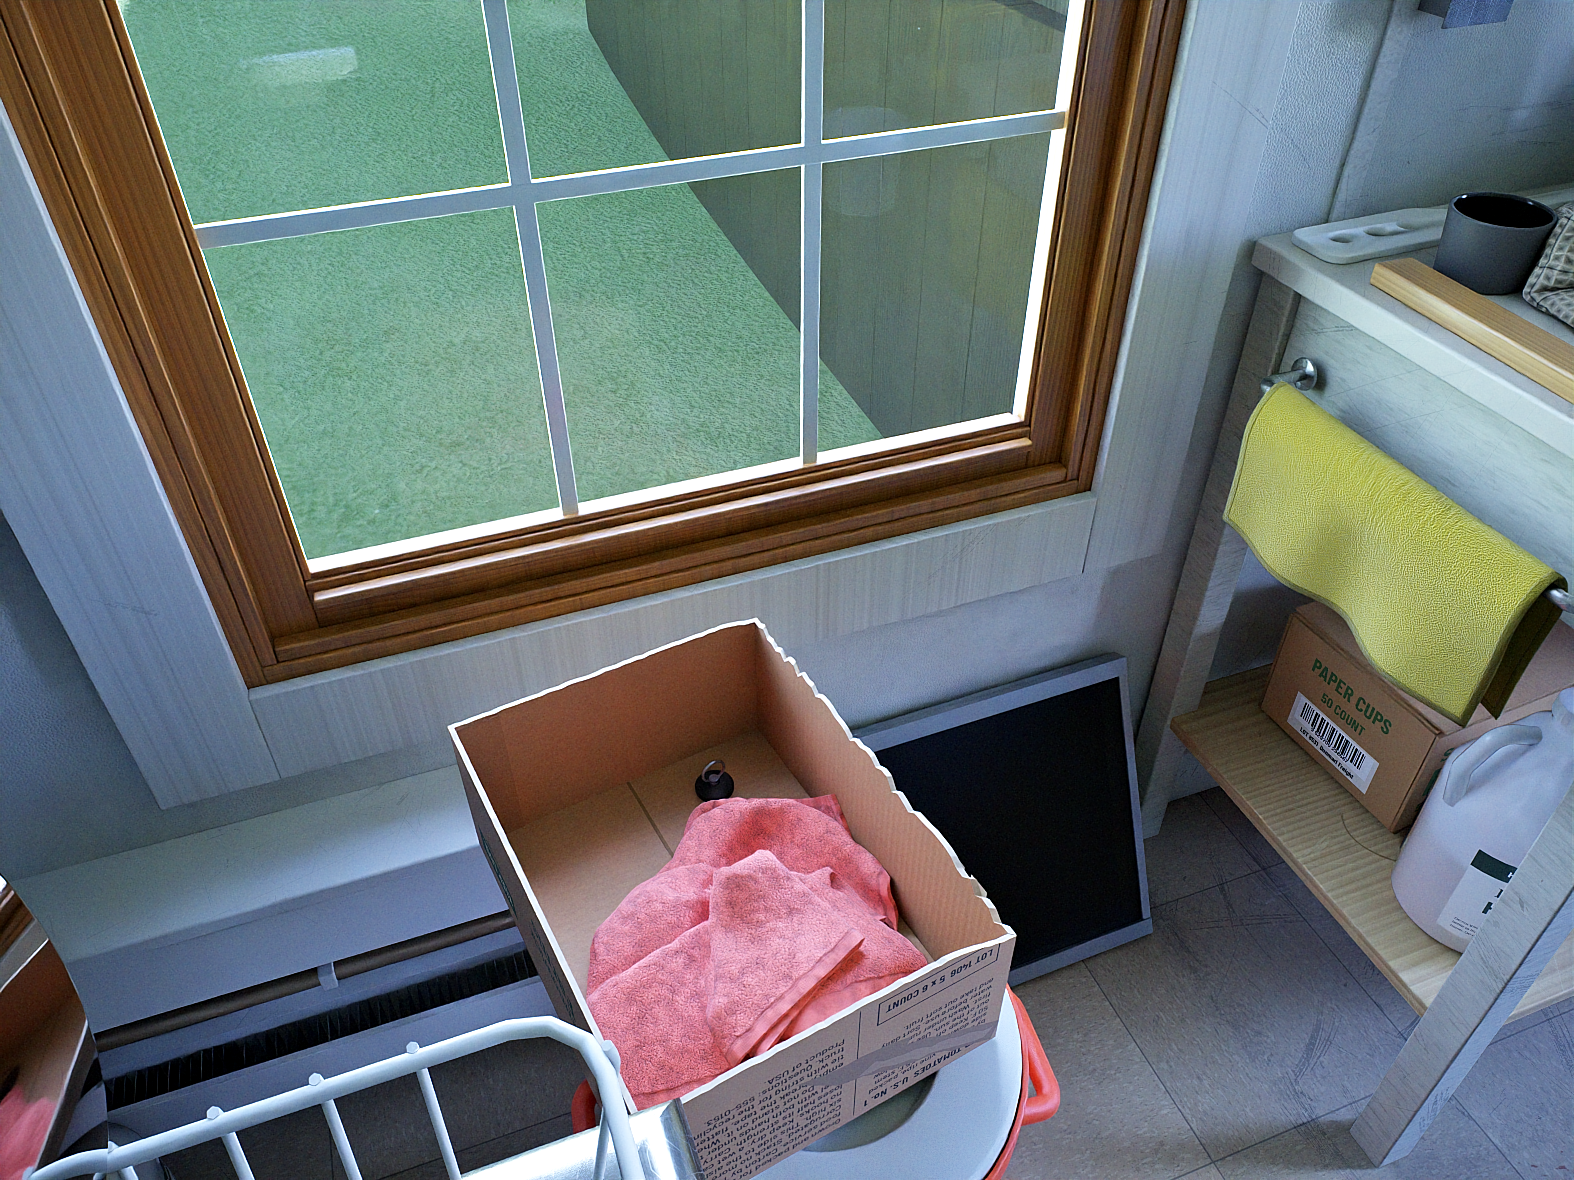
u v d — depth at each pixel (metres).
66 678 0.951
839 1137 0.825
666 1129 0.378
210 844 1.082
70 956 0.991
